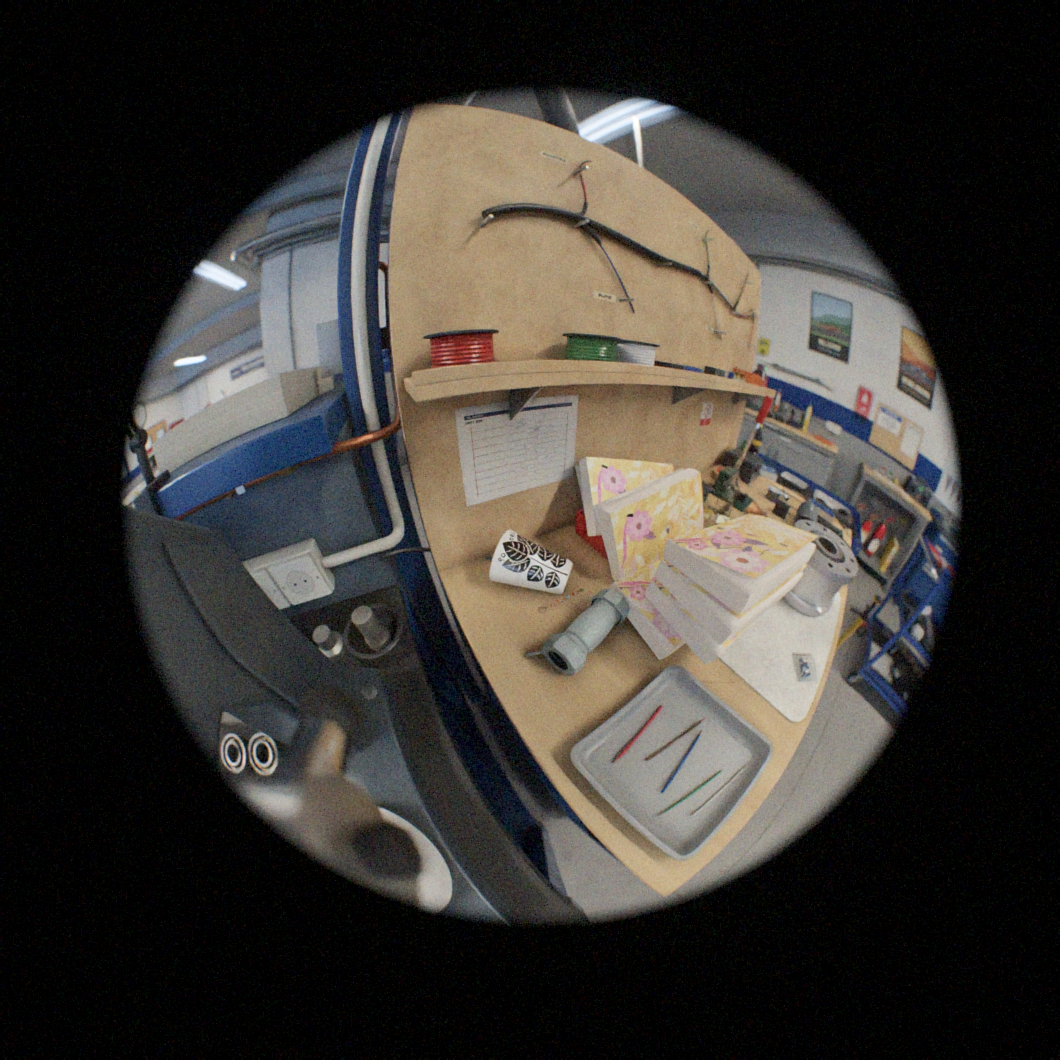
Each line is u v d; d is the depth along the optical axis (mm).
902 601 532
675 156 782
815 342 1485
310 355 1803
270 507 274
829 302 1112
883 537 1264
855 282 698
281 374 196
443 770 210
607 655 321
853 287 756
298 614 361
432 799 169
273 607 152
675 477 423
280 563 280
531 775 706
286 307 1376
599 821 143
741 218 1333
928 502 636
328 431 211
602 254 302
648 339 432
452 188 162
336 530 355
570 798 169
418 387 200
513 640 341
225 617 85
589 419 455
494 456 396
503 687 283
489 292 270
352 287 221
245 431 192
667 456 643
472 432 359
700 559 265
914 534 870
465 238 215
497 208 194
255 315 3087
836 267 771
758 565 215
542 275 287
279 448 178
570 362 262
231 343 3503
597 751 213
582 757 207
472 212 195
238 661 81
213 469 134
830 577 271
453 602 390
